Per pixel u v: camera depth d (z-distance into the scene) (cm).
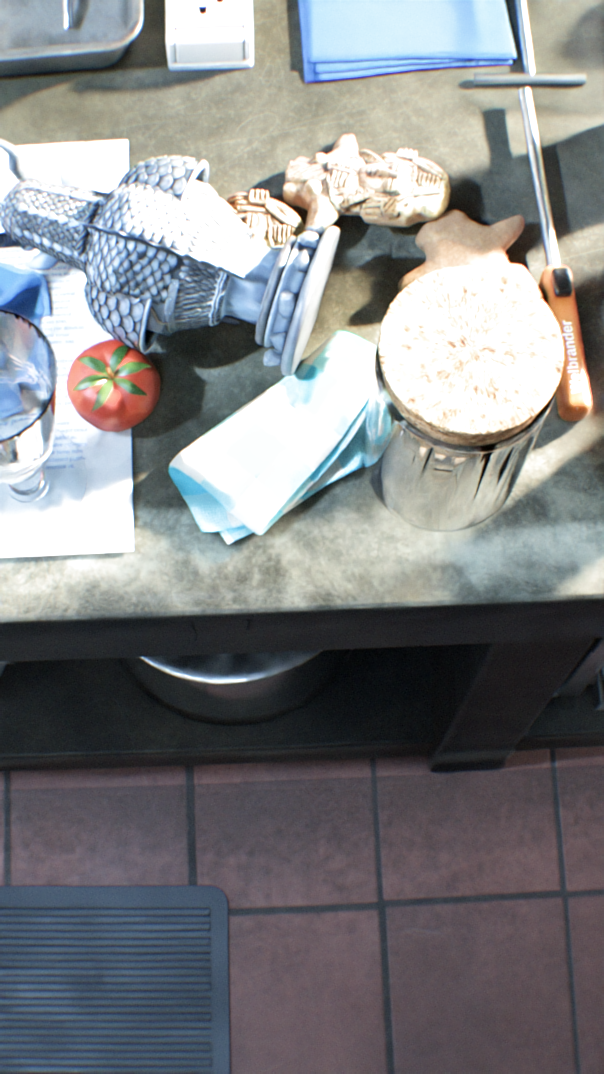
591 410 102.3
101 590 97.8
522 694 137.0
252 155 107.8
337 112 109.0
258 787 172.2
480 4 111.6
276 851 170.0
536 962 166.8
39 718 166.0
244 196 104.0
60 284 104.0
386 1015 164.7
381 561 98.7
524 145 108.5
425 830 171.1
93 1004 163.8
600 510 100.1
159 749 165.2
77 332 102.9
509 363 83.4
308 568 98.5
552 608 99.6
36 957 165.3
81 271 104.3
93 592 97.7
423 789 172.5
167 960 165.6
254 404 99.8
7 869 168.7
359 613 98.4
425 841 170.7
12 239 98.4
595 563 99.0
